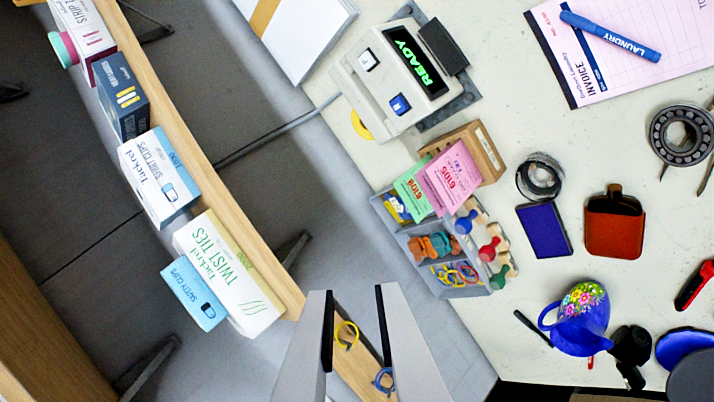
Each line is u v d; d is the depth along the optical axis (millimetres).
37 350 295
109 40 431
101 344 454
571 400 1812
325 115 792
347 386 679
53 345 339
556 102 444
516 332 768
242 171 673
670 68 304
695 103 308
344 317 716
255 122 711
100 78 406
